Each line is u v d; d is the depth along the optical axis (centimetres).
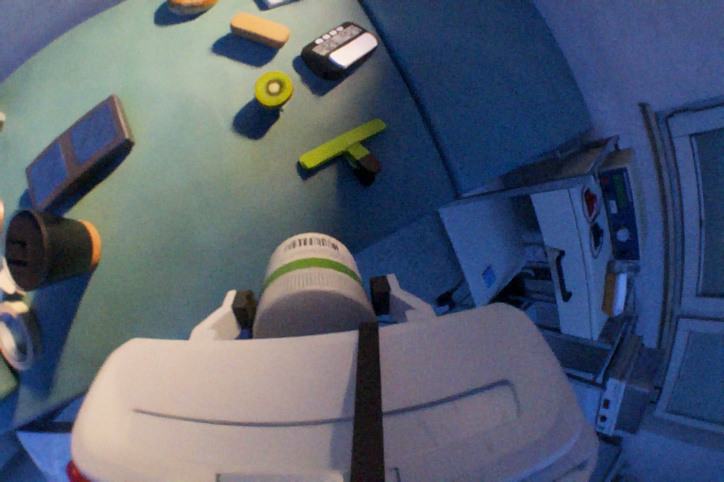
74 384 18.2
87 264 19.9
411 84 43.5
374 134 37.9
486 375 7.7
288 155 33.9
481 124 45.7
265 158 32.6
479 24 44.5
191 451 5.2
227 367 8.1
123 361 7.3
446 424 6.5
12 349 12.0
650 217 60.5
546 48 48.8
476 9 44.2
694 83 28.9
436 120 44.0
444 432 6.2
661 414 64.6
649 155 53.8
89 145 19.8
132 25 22.8
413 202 41.4
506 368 7.8
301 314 11.9
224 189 30.4
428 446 5.9
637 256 47.0
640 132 53.7
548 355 7.8
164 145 27.0
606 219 52.9
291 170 34.0
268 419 6.5
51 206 17.7
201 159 29.2
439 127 44.2
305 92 34.9
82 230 19.2
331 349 9.2
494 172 46.9
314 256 14.6
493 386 7.4
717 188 36.5
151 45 24.9
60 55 16.8
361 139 36.9
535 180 103.6
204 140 29.3
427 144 43.0
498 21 45.5
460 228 92.5
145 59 24.7
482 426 6.2
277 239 33.0
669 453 48.1
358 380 7.3
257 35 29.0
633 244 47.3
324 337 9.8
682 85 33.1
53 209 18.4
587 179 40.4
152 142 26.2
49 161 16.7
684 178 47.9
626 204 45.9
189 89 28.1
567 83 50.6
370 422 5.8
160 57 25.8
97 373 20.6
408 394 7.4
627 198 45.2
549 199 51.0
